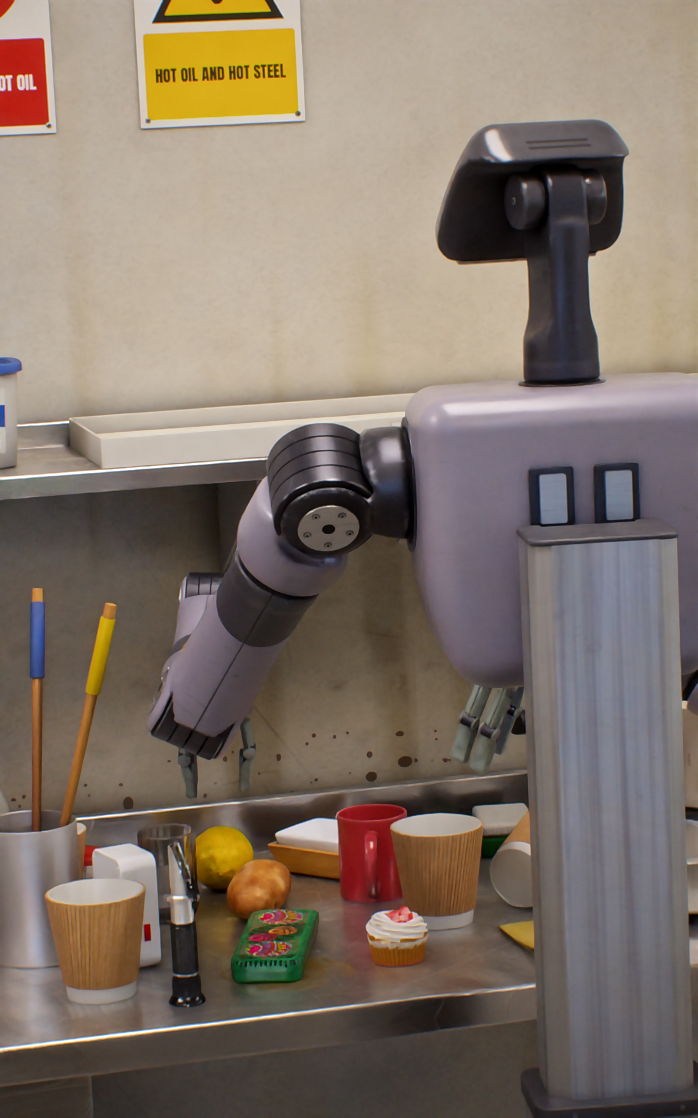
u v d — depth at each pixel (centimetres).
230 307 340.6
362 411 343.8
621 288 352.0
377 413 343.7
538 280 260.8
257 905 316.5
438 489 253.4
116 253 336.4
